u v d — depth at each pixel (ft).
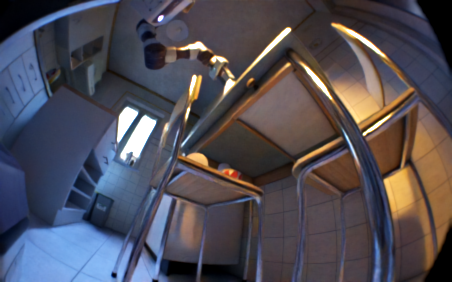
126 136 7.287
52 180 1.604
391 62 0.307
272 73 1.165
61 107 2.124
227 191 1.531
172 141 8.507
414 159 0.576
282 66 1.055
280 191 2.702
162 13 1.471
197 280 1.562
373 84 0.920
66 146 2.025
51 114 1.905
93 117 2.643
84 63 4.064
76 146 2.185
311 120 1.400
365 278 0.563
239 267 2.486
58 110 2.054
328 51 2.620
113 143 3.602
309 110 1.303
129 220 5.273
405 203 0.563
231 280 2.080
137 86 8.741
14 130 1.287
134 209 5.639
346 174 0.913
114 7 4.085
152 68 1.706
